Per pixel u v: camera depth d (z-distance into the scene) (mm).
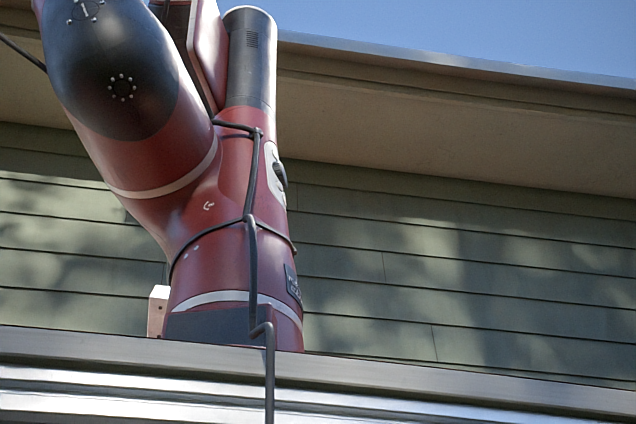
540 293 2878
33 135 2906
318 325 2586
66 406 567
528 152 3123
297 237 2823
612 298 2934
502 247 3003
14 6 2706
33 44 2680
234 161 875
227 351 616
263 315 688
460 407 646
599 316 2865
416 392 635
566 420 663
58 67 757
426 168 3166
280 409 615
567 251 3060
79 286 2500
